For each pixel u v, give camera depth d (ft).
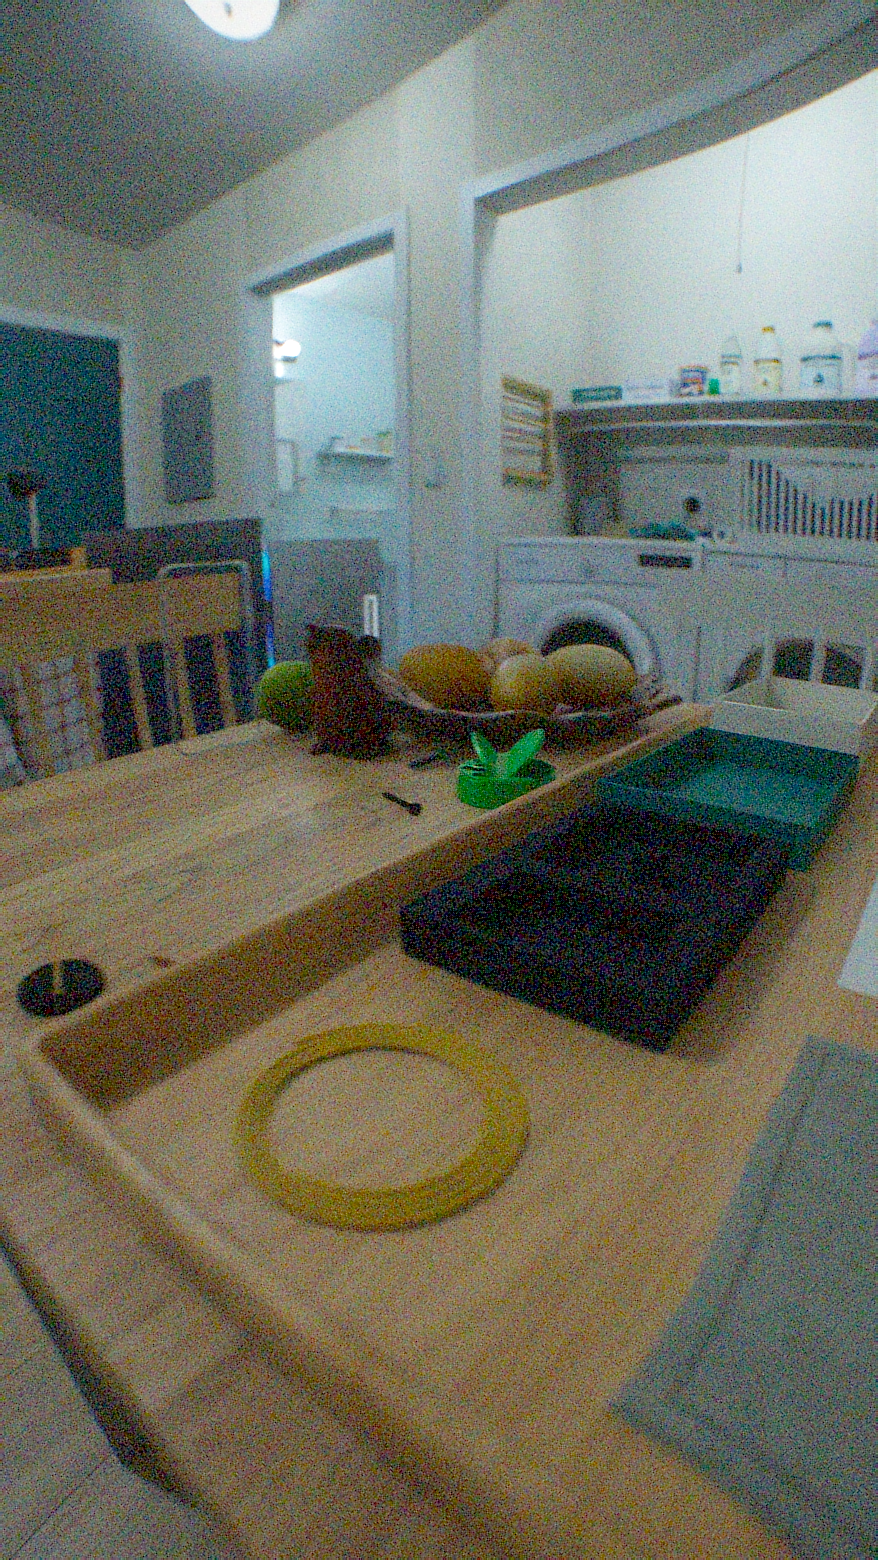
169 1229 0.450
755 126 4.715
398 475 7.485
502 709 1.944
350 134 6.451
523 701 1.908
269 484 9.130
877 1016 0.757
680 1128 0.622
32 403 8.606
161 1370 0.422
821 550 5.632
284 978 0.860
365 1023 0.771
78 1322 0.451
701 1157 0.586
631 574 6.629
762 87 4.382
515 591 7.470
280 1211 0.539
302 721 2.093
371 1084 0.690
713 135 4.813
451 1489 0.321
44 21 5.437
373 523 14.570
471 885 0.953
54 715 3.700
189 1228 0.439
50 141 6.648
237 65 5.738
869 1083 0.650
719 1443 0.355
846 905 1.017
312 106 6.232
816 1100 0.636
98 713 3.978
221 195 7.743
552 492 8.452
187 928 1.032
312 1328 0.373
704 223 7.007
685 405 7.234
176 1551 1.914
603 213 7.619
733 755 1.696
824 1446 0.349
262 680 2.057
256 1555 0.330
